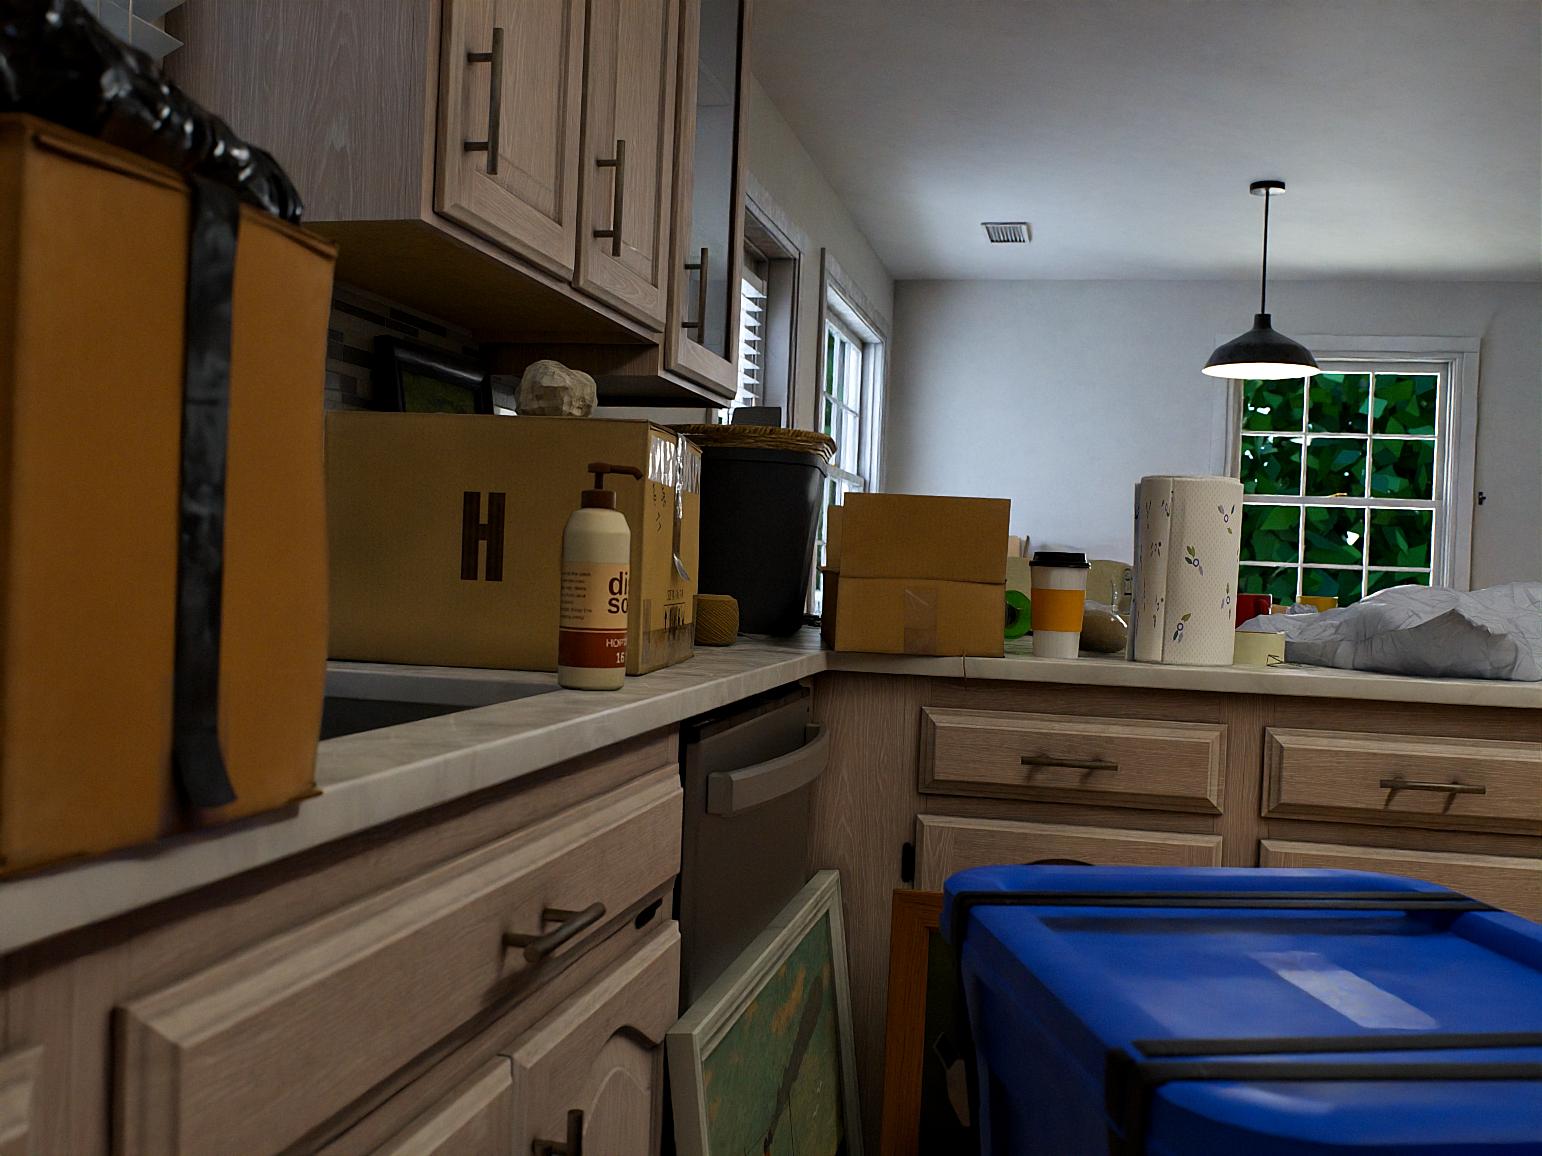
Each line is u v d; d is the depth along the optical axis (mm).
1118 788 2091
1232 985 871
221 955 712
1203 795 2065
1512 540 6494
